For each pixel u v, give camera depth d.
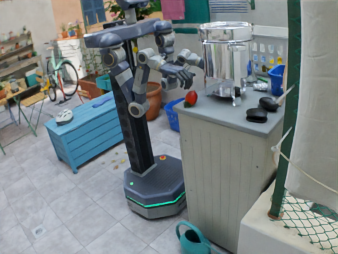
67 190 2.187
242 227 0.912
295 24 0.541
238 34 0.947
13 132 3.499
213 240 1.521
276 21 1.902
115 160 2.532
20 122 3.813
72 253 1.569
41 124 3.591
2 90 2.662
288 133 0.704
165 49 1.491
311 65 0.455
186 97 1.151
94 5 8.464
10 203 2.061
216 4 2.102
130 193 1.748
